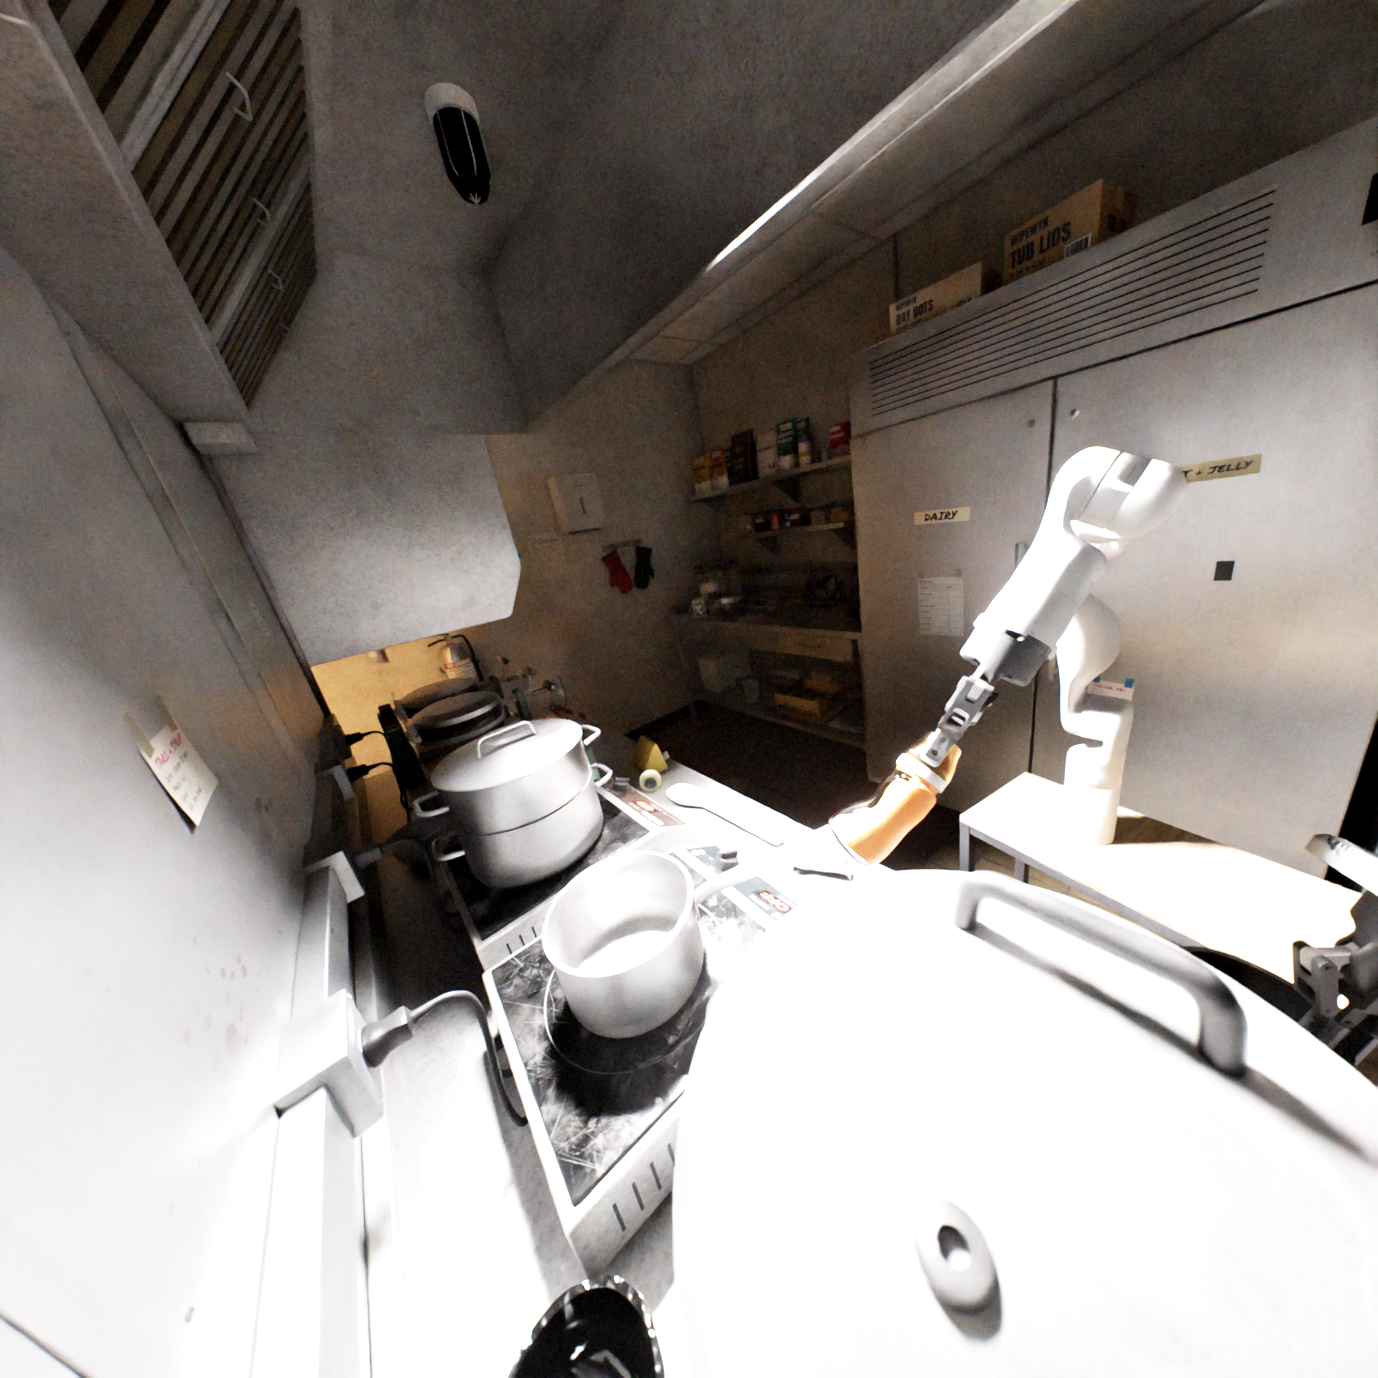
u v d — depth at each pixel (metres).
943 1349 0.157
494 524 1.714
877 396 1.698
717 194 0.832
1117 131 1.586
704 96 0.790
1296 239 0.954
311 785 0.904
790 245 2.113
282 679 1.066
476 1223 0.462
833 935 0.319
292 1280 0.263
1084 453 0.459
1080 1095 0.209
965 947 0.288
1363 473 0.977
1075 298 1.226
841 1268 0.179
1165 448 1.183
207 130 0.636
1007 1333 0.157
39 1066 0.197
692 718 3.848
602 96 0.959
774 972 0.303
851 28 0.606
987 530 1.556
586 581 3.153
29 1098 0.188
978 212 1.929
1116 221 1.246
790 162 0.719
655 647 3.597
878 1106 0.219
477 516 1.673
